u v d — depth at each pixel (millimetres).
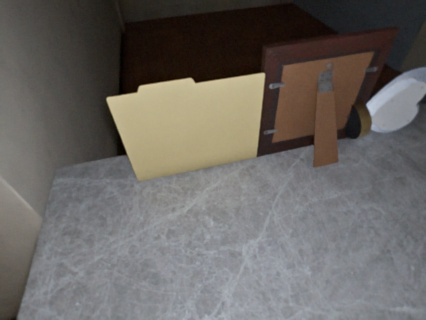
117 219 546
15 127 592
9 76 609
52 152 746
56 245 509
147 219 544
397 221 521
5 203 560
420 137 690
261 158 655
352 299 425
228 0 3583
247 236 511
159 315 419
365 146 673
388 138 691
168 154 573
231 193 584
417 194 564
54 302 437
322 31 3022
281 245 495
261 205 559
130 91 2236
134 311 424
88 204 575
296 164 637
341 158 646
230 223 532
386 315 408
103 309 427
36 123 688
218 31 3116
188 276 461
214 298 434
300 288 440
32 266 481
